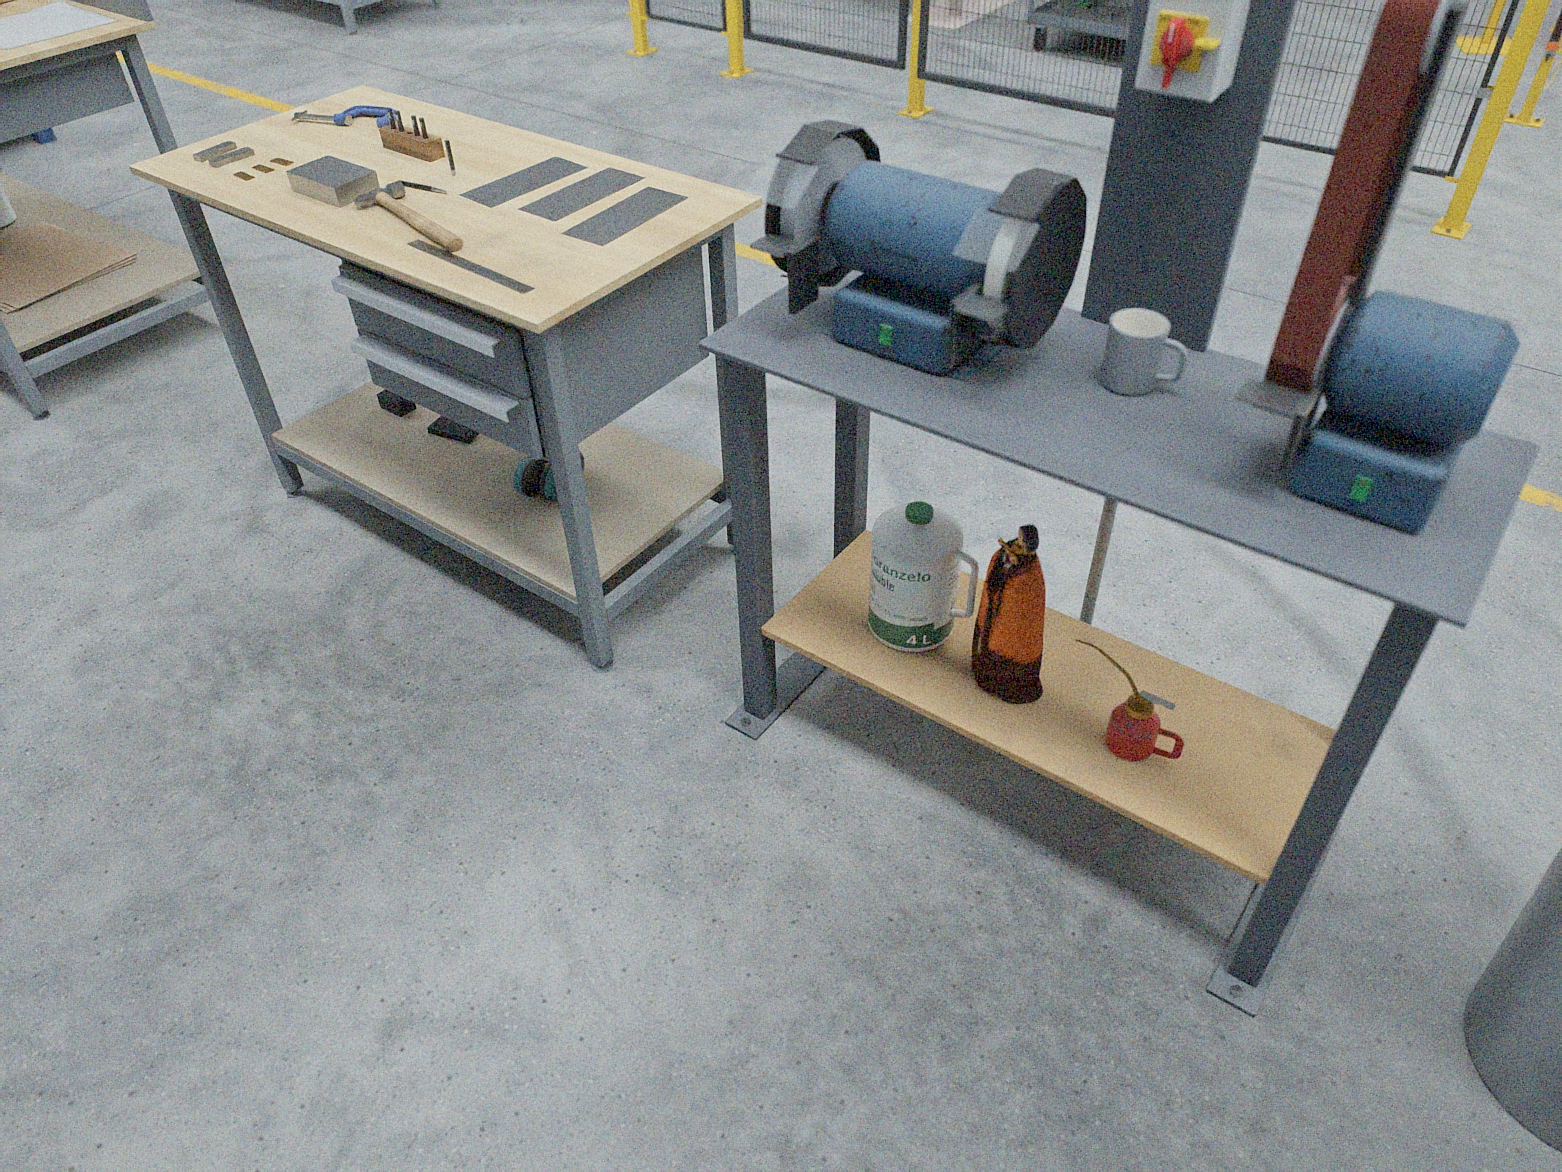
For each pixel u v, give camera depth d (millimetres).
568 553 2225
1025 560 1812
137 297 3350
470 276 1939
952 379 1654
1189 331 1688
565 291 1889
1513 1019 1636
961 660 2051
